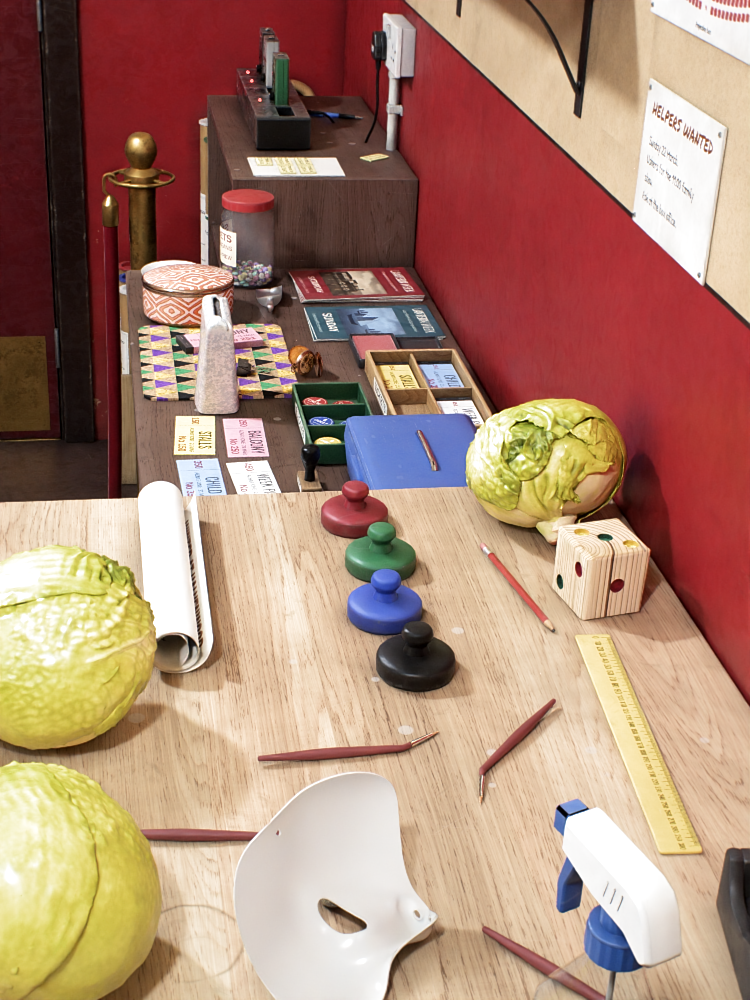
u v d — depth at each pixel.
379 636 1.433
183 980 1.034
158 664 1.357
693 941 1.089
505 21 2.104
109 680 1.203
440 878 1.137
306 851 1.075
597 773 1.260
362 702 1.335
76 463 3.720
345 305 2.585
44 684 1.186
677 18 1.468
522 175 2.046
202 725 1.294
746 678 1.370
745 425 1.352
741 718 1.340
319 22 3.468
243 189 2.638
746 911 1.074
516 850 1.169
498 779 1.246
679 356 1.503
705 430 1.444
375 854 1.095
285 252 2.738
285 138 2.838
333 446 2.021
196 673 1.364
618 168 1.663
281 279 2.690
